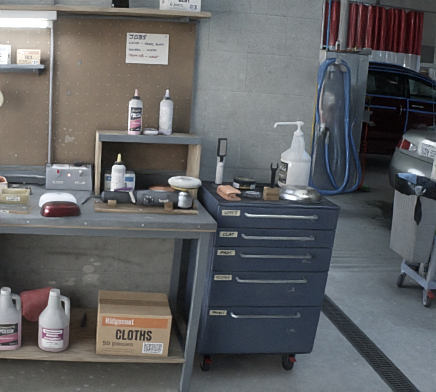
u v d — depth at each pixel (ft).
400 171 17.152
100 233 7.861
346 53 20.533
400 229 11.712
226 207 8.019
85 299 10.167
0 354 8.431
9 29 8.888
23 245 9.938
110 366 9.324
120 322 8.327
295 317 8.445
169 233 7.823
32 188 9.267
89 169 9.106
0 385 8.705
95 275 10.035
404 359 9.209
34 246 9.935
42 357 8.409
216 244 8.173
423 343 9.732
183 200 8.001
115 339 8.408
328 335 10.248
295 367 9.167
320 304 8.373
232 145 9.323
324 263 8.190
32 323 9.453
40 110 9.216
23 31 8.888
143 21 8.769
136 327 8.324
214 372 9.104
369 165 28.262
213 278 8.316
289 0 8.637
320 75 20.506
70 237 9.865
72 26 8.838
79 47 8.922
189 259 9.769
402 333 10.178
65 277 10.066
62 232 7.879
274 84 9.019
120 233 7.850
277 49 8.863
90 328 9.315
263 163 9.379
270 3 8.669
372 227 17.232
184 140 8.545
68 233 7.879
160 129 8.923
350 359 9.333
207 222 7.605
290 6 8.662
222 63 8.972
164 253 9.878
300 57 8.881
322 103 21.106
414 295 11.942
